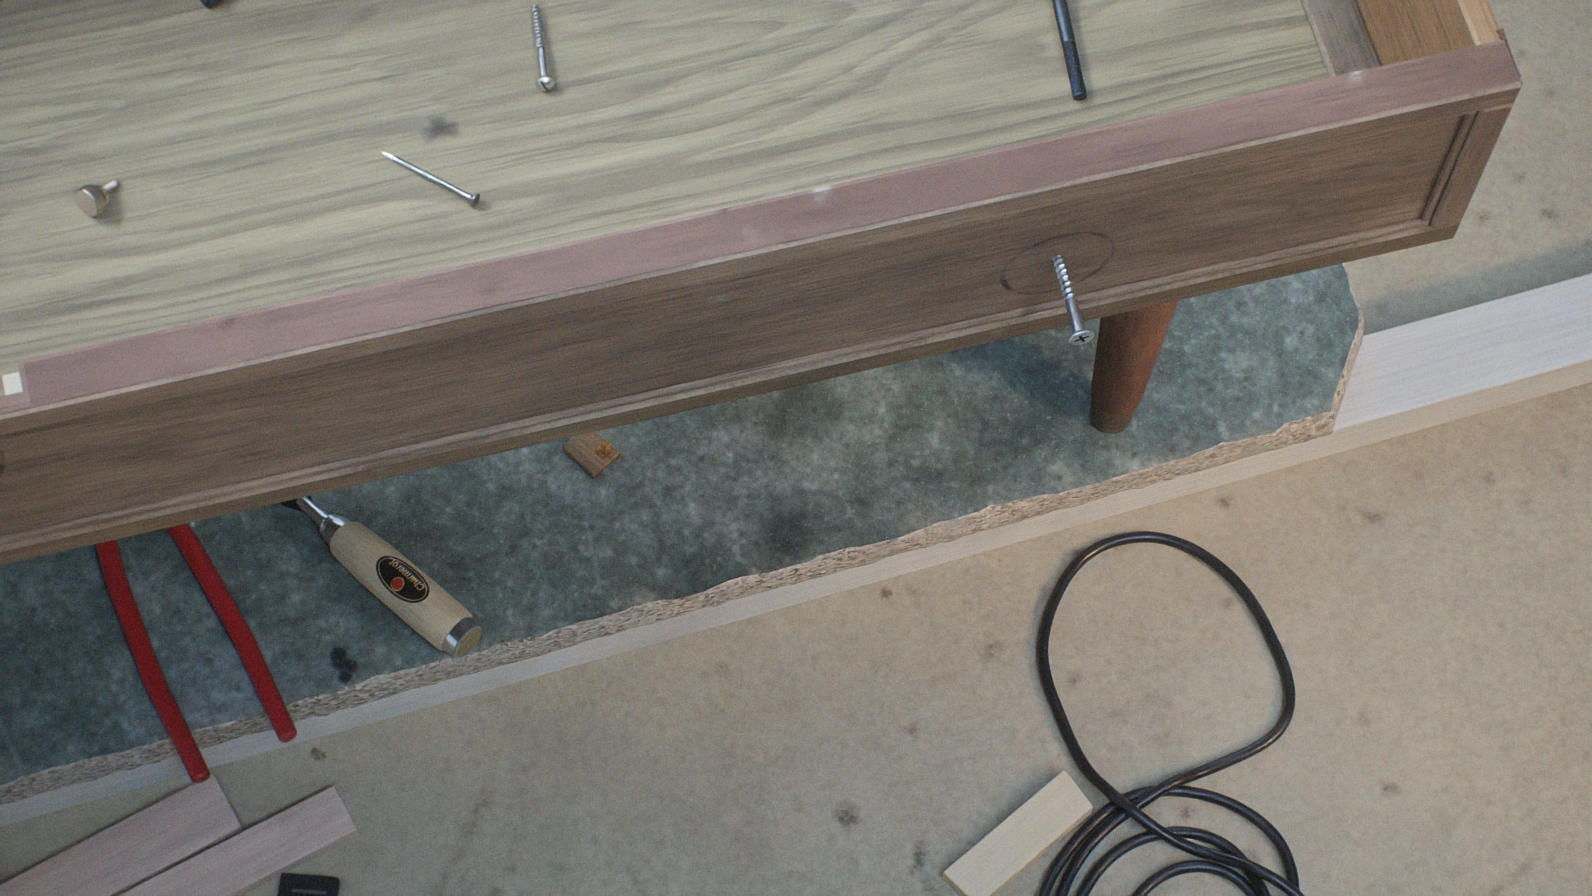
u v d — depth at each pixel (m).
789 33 1.266
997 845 1.986
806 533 2.013
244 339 1.089
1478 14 1.163
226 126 1.240
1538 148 2.233
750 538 2.010
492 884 1.980
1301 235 1.226
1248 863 1.982
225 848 1.972
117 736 1.941
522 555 2.000
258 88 1.248
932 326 1.213
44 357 1.084
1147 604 2.074
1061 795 2.001
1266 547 2.094
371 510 2.011
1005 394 2.059
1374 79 1.148
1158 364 2.072
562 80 1.254
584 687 2.038
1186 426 2.053
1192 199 1.173
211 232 1.220
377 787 2.005
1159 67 1.265
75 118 1.239
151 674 1.944
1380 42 1.261
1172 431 2.051
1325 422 2.065
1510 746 2.039
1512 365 2.111
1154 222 1.182
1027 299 1.213
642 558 2.002
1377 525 2.104
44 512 1.157
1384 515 2.107
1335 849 2.006
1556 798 2.025
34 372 1.081
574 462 2.029
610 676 2.042
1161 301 1.238
